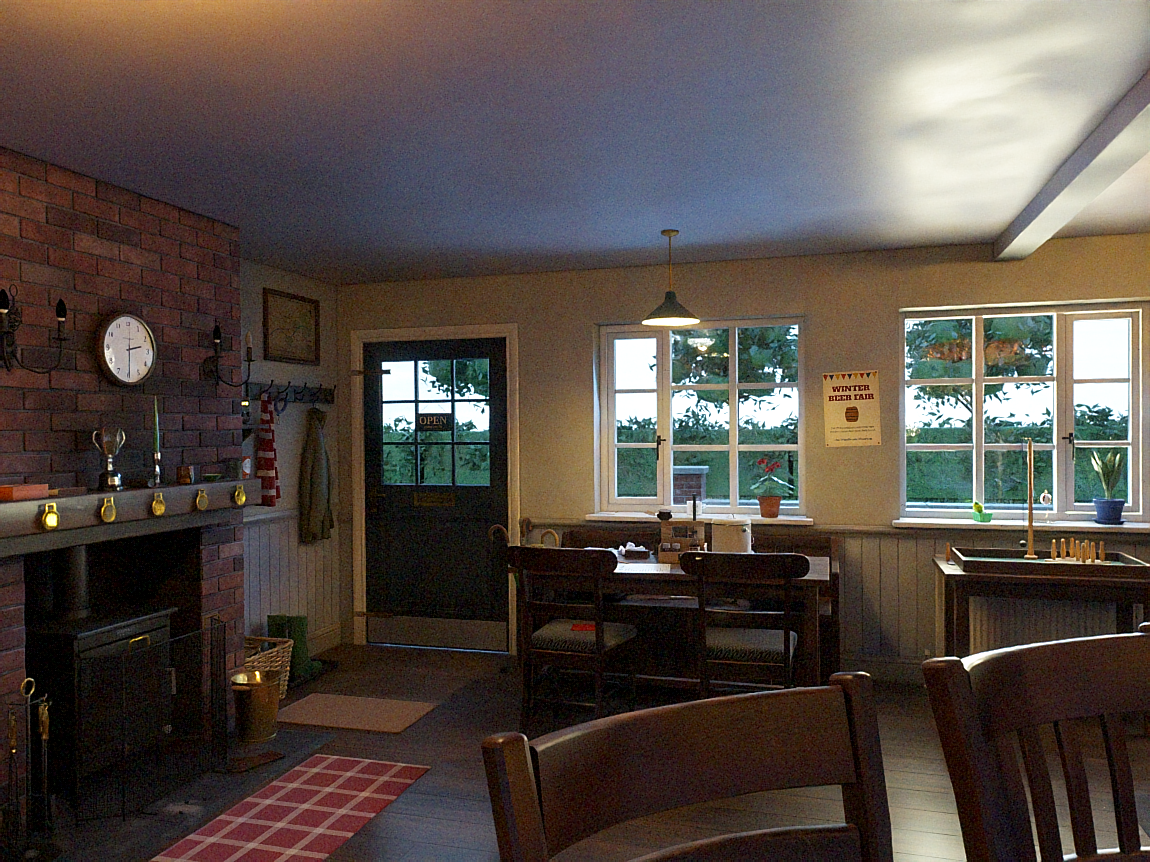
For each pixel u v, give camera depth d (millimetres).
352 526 5893
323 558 5741
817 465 5025
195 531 3990
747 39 2238
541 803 774
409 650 5694
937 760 3754
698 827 3140
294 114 2738
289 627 4982
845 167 3347
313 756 3842
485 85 2519
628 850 2973
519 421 5542
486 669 5225
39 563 3631
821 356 5011
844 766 935
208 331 4034
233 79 2466
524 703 3924
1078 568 4074
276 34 2189
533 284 5504
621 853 2952
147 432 3672
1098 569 4051
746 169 3358
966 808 996
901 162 3292
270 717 4026
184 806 3333
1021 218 4065
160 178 3417
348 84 2505
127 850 2990
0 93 2563
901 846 2990
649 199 3781
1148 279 4545
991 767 992
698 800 922
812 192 3696
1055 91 2615
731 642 3804
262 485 5066
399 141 2998
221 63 2359
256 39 2217
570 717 4342
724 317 5201
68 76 2442
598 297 5384
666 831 3110
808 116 2795
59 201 3258
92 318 3395
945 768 3666
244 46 2256
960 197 3806
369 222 4154
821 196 3762
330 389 5791
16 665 3077
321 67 2388
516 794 755
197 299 3965
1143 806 3293
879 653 4942
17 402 3085
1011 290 4727
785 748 944
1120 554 4395
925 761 3743
